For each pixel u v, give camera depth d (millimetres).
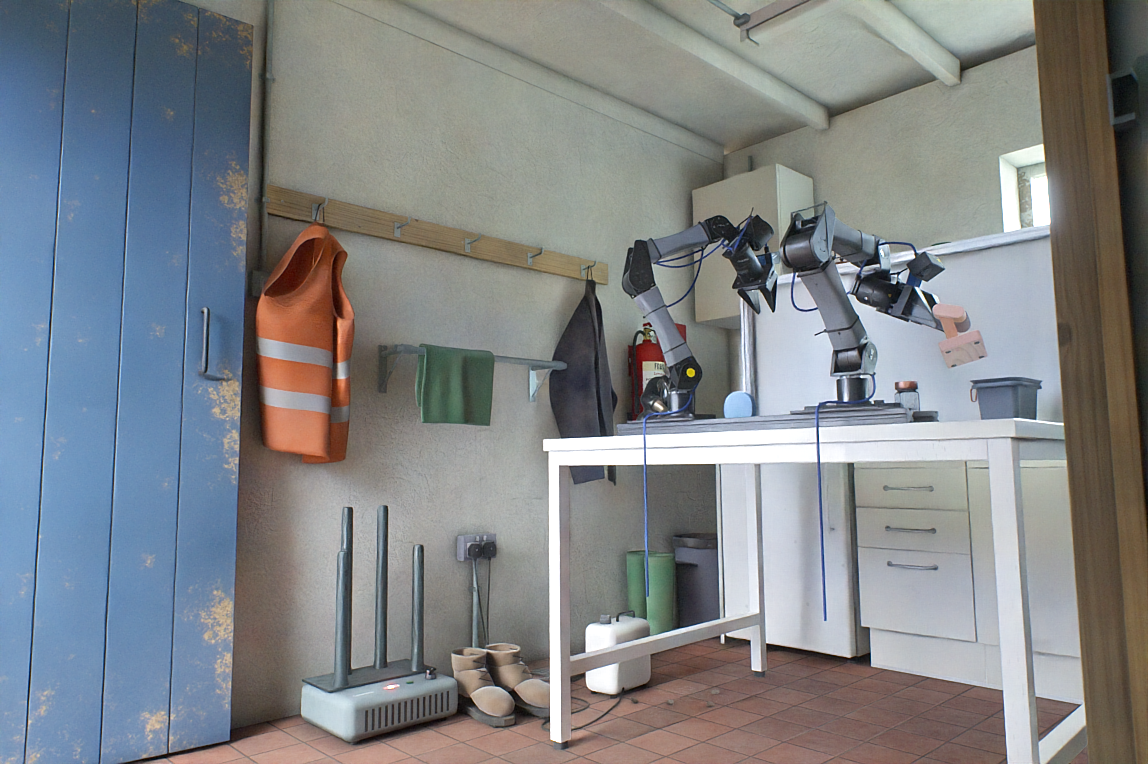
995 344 2374
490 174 3099
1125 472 707
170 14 2211
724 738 2157
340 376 2457
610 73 3407
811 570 2996
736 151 4132
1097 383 738
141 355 2092
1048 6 789
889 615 2808
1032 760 1324
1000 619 1371
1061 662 2472
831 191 3720
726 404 2646
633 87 3535
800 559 3032
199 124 2235
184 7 2236
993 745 2083
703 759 2005
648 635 2674
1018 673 1347
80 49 2064
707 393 3929
